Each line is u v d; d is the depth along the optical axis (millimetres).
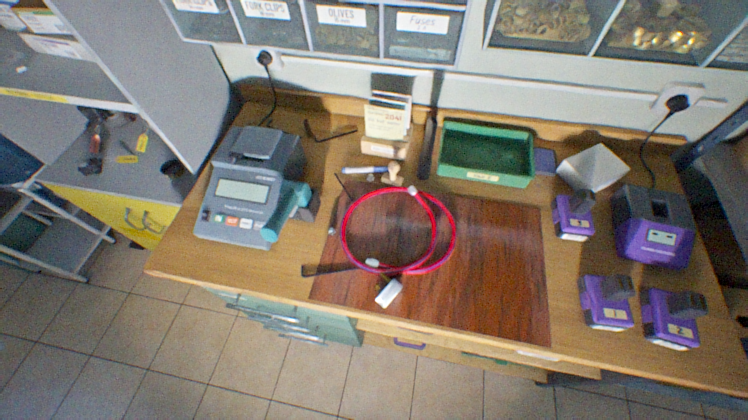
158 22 700
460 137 919
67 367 1415
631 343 622
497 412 1296
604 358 609
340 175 858
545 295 673
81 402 1342
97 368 1411
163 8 707
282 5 585
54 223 1682
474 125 880
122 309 1548
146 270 723
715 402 1176
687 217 689
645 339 626
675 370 596
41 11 716
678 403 1301
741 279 888
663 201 713
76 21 544
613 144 878
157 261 734
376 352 1425
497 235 751
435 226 751
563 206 738
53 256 1579
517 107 866
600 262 713
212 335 1476
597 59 574
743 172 753
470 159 874
